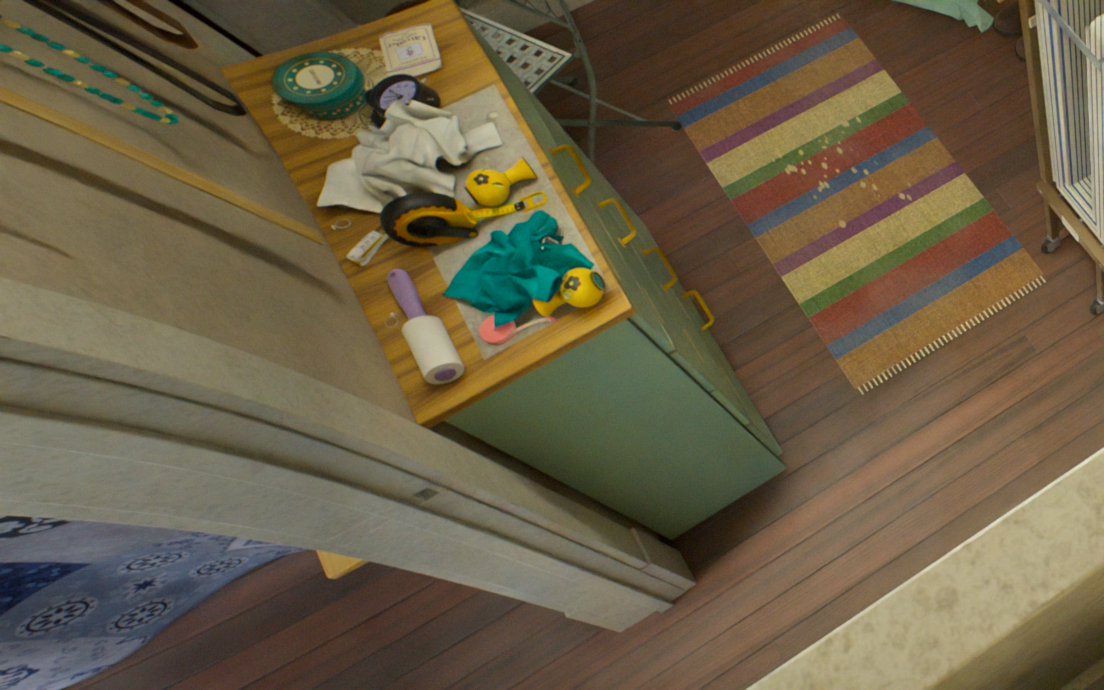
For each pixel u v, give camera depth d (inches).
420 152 66.16
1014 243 106.35
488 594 91.87
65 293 44.74
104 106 57.52
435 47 72.24
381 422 54.91
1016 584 13.09
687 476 85.90
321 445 50.53
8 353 40.43
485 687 88.51
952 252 106.01
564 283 61.68
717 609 90.99
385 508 56.32
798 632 90.02
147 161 51.62
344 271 64.92
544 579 74.15
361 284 64.49
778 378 100.45
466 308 63.65
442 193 67.14
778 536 93.70
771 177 110.28
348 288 64.29
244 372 47.43
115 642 87.92
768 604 91.09
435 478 57.82
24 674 85.64
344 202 65.78
